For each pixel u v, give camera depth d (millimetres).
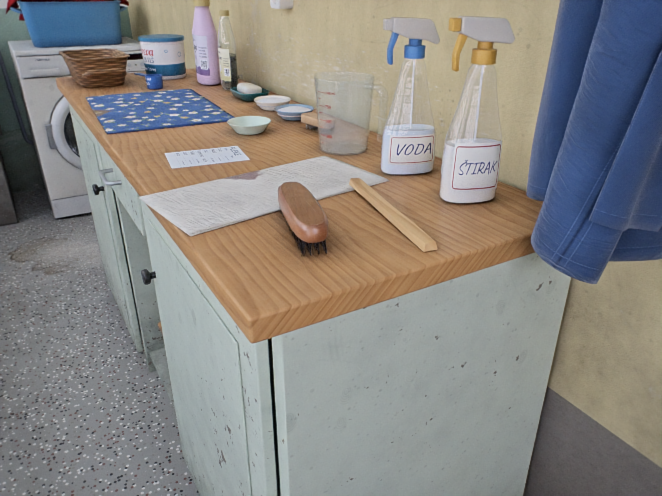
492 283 780
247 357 683
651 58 567
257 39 1757
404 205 860
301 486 738
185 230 762
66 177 2853
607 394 897
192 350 962
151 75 1741
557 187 669
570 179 650
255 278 650
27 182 3292
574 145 637
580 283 893
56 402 1683
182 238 758
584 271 685
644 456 864
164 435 1563
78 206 2941
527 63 886
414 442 835
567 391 969
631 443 879
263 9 1671
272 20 1635
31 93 2631
